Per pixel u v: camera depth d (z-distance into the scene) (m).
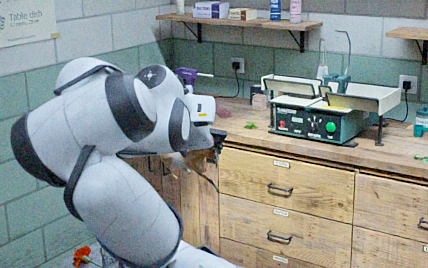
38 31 3.088
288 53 3.500
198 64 3.863
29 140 0.928
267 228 3.104
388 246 2.762
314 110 2.872
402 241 2.719
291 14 3.261
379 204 2.734
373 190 2.733
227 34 3.691
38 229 3.296
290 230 3.030
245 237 3.196
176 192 3.382
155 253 0.978
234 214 3.198
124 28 3.577
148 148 1.324
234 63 3.660
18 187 3.148
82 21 3.316
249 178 3.087
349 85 2.992
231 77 3.754
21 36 3.013
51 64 3.196
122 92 0.907
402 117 3.230
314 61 3.424
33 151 0.928
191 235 3.401
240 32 3.638
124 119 0.907
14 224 3.163
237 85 3.741
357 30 3.243
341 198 2.832
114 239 0.941
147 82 1.316
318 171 2.861
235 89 3.757
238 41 3.661
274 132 3.045
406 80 3.146
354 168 2.781
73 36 3.282
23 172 3.158
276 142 2.946
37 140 0.927
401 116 3.231
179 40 3.897
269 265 3.156
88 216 0.917
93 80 0.999
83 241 3.580
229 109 3.483
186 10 3.810
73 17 3.262
